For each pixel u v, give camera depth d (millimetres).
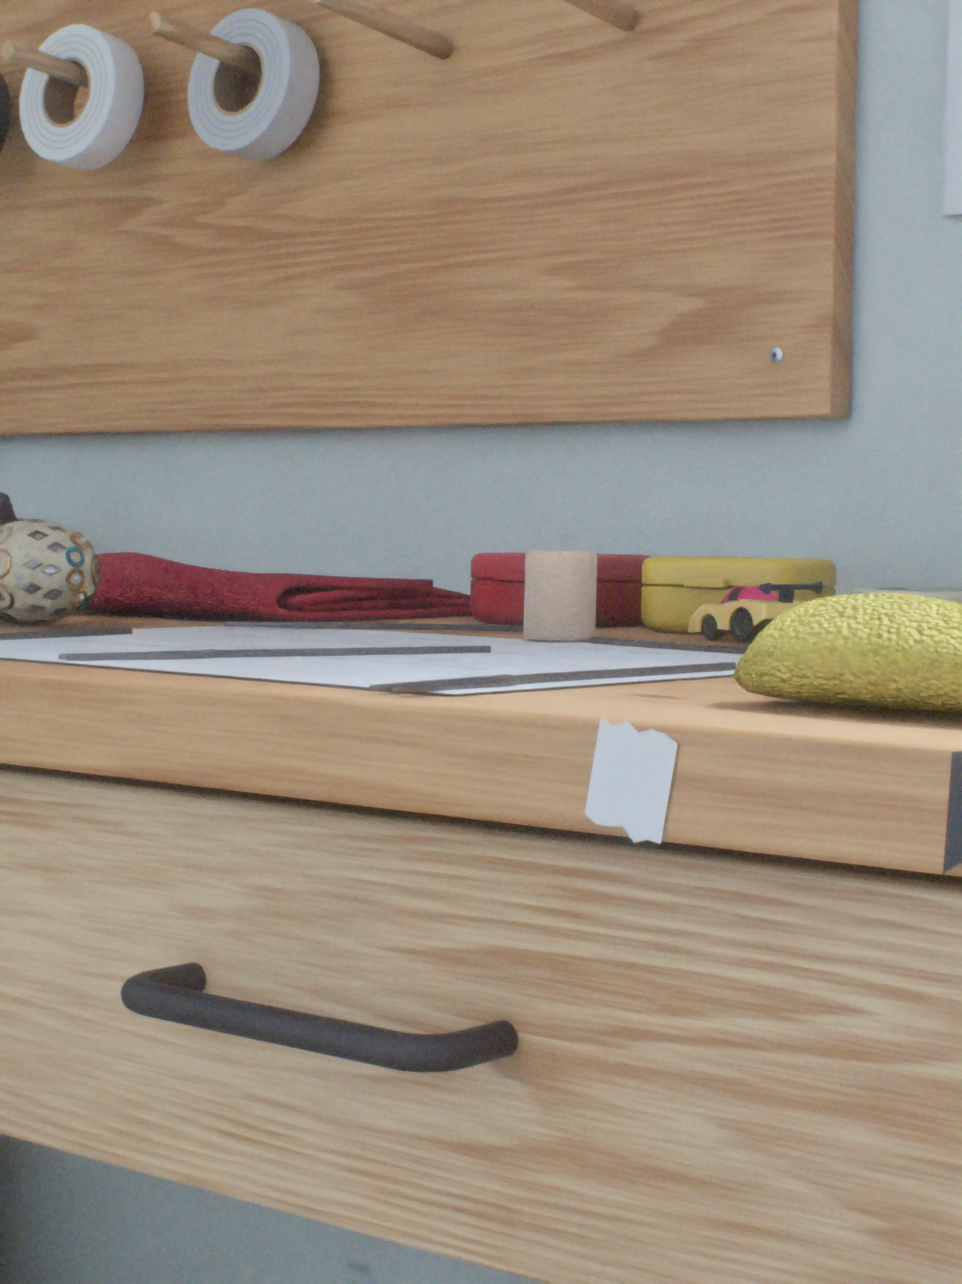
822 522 1117
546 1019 613
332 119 1282
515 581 1076
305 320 1300
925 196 1076
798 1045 563
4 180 1462
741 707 622
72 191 1422
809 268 1091
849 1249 556
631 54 1152
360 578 1156
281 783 656
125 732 697
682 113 1134
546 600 917
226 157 1336
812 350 1092
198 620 1103
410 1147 645
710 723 571
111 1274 1463
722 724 569
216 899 691
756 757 554
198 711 676
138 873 713
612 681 700
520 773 600
